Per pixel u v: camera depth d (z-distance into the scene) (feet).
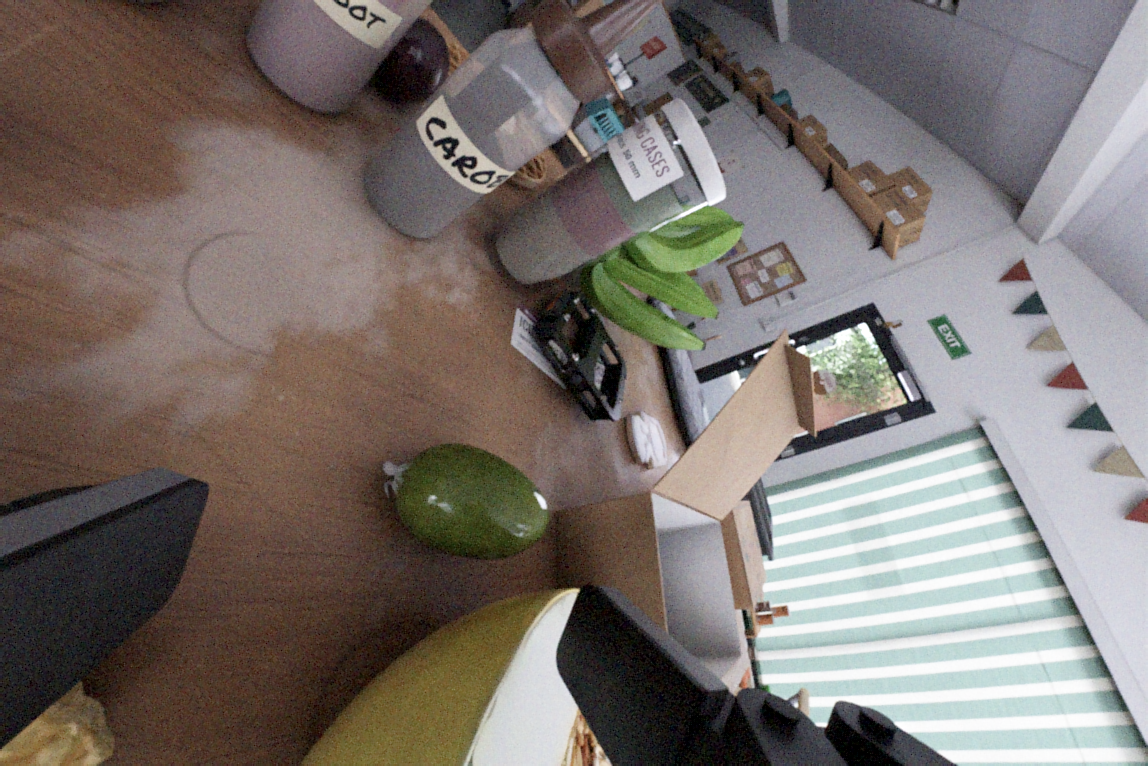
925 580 5.508
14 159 0.202
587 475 0.908
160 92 0.313
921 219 7.147
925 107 8.204
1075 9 4.039
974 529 5.324
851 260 8.770
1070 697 3.701
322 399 0.413
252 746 0.230
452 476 0.405
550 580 0.656
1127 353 4.641
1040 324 5.675
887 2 7.761
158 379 0.268
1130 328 4.699
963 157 7.621
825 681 5.778
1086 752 3.360
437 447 0.442
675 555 1.072
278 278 0.401
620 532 0.644
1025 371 5.629
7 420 0.176
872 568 6.130
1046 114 5.198
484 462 0.441
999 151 6.537
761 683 6.393
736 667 1.443
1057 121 5.050
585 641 0.212
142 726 0.183
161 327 0.279
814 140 9.671
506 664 0.199
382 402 0.491
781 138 11.756
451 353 0.647
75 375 0.216
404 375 0.541
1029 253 6.137
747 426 0.745
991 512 5.250
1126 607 3.706
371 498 0.427
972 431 5.882
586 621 0.220
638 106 18.629
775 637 6.640
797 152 11.107
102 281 0.244
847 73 10.902
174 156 0.317
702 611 0.947
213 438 0.296
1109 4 3.607
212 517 0.274
